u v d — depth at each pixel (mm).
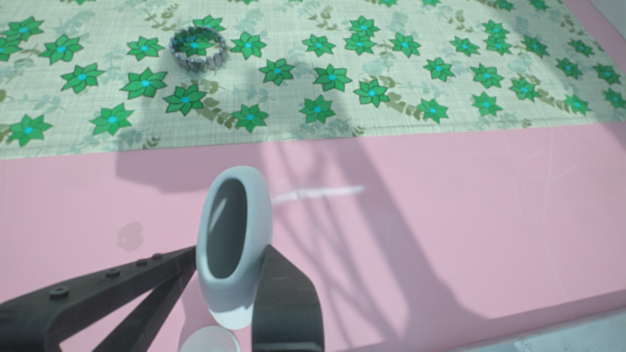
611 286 248
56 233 217
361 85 327
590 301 240
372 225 250
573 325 215
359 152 284
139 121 271
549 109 346
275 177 261
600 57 415
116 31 324
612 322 218
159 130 269
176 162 257
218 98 295
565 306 235
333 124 294
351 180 268
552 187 292
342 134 291
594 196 293
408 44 373
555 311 232
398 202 263
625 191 301
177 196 242
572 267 253
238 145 272
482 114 328
